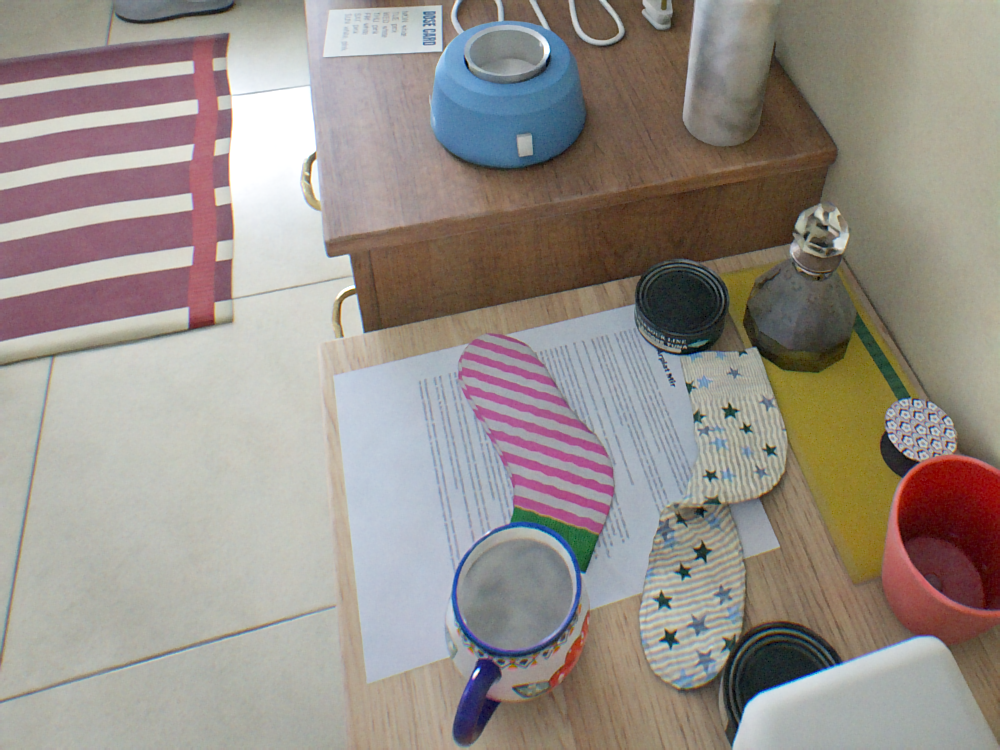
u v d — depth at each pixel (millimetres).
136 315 1729
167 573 1398
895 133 844
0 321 1700
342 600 683
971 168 744
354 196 850
